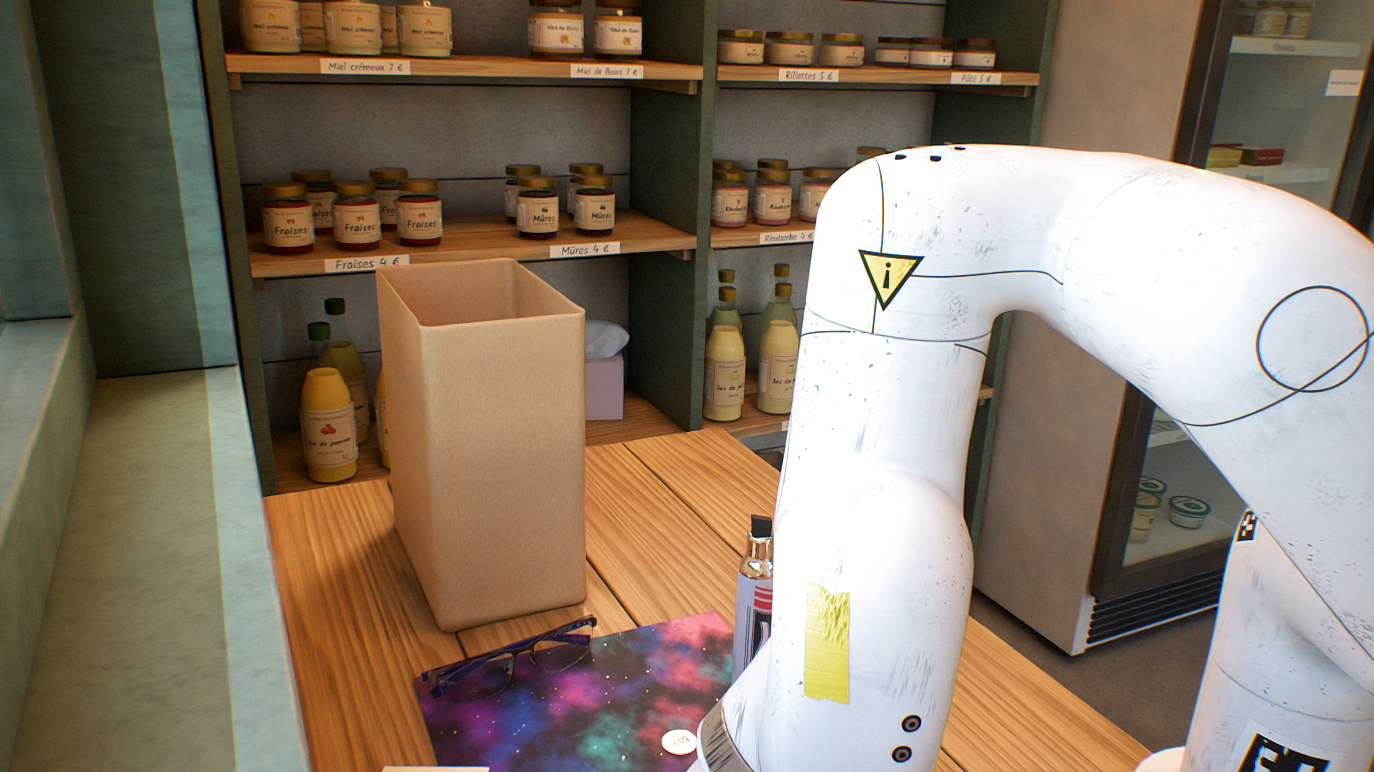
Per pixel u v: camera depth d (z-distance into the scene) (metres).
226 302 0.606
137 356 0.594
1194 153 1.863
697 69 1.714
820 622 0.381
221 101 1.412
